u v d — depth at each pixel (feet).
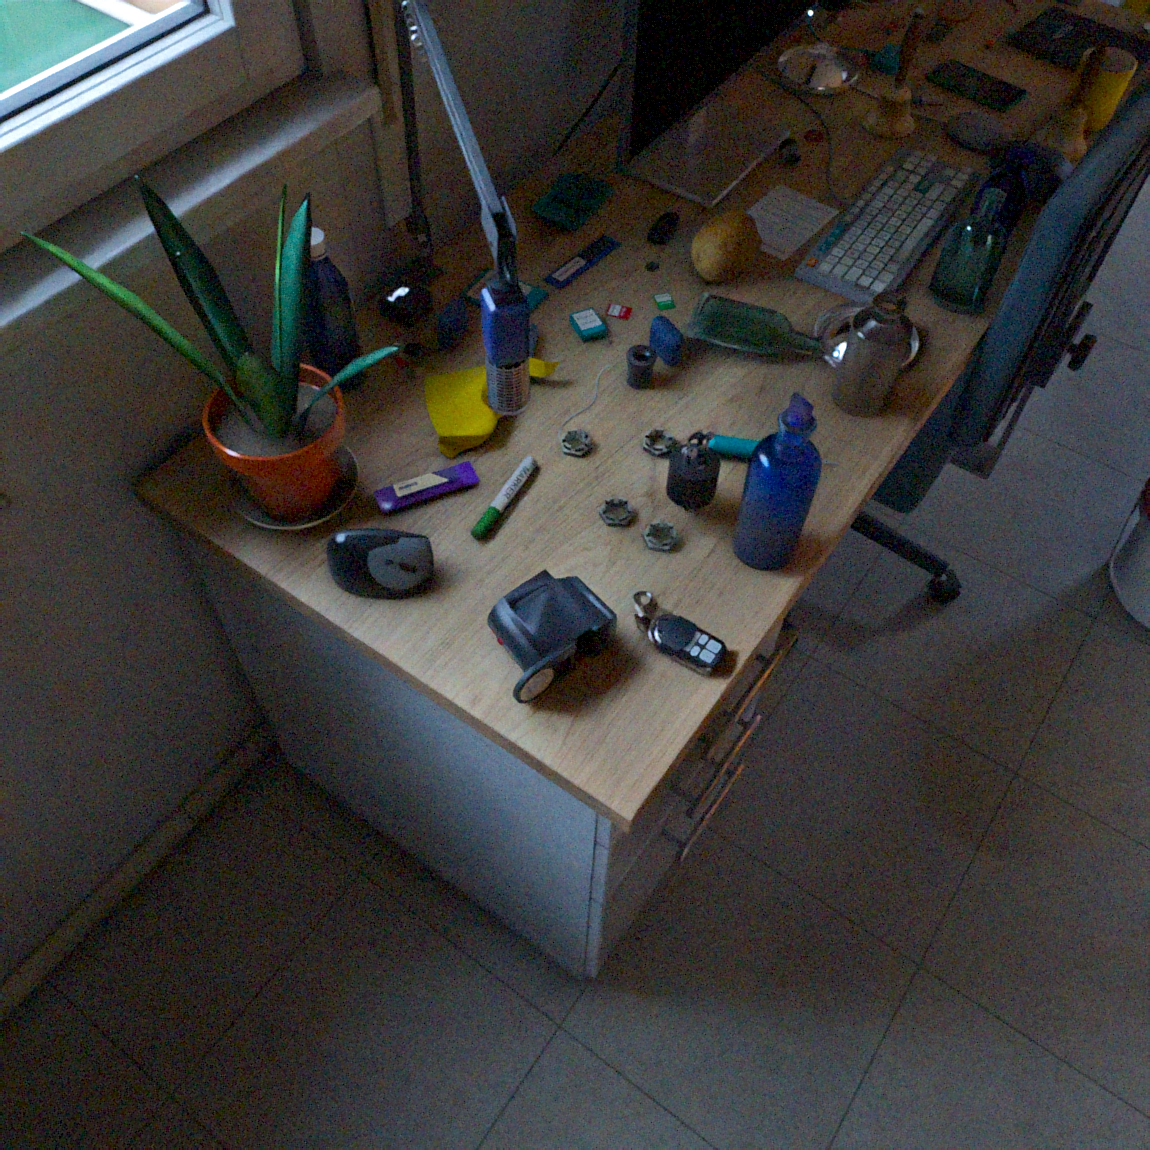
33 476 3.737
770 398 4.332
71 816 4.869
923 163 5.206
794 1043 5.143
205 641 5.057
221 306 3.407
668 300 4.676
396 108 4.318
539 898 4.715
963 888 5.604
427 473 4.071
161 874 5.602
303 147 3.766
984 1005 5.260
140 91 3.365
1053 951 5.419
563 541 3.882
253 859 5.654
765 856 5.692
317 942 5.400
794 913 5.513
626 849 4.074
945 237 4.969
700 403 4.311
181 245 3.241
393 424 4.223
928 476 5.284
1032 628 6.580
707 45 4.654
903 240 4.852
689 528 3.924
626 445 4.169
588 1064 5.076
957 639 6.526
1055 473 7.341
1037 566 6.865
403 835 5.479
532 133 5.256
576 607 3.489
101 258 3.322
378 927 5.447
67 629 4.249
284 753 5.870
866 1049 5.132
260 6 3.584
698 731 3.475
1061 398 7.775
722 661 3.584
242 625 4.630
